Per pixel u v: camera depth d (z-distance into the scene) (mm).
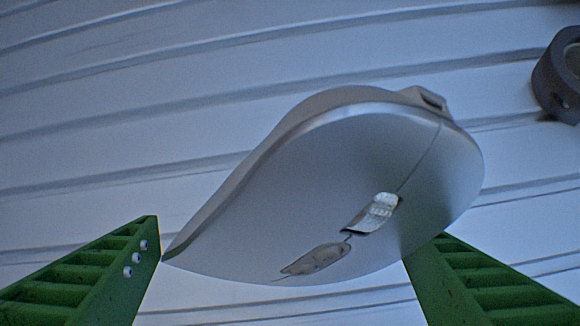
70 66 319
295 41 298
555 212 233
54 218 273
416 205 87
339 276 116
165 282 249
